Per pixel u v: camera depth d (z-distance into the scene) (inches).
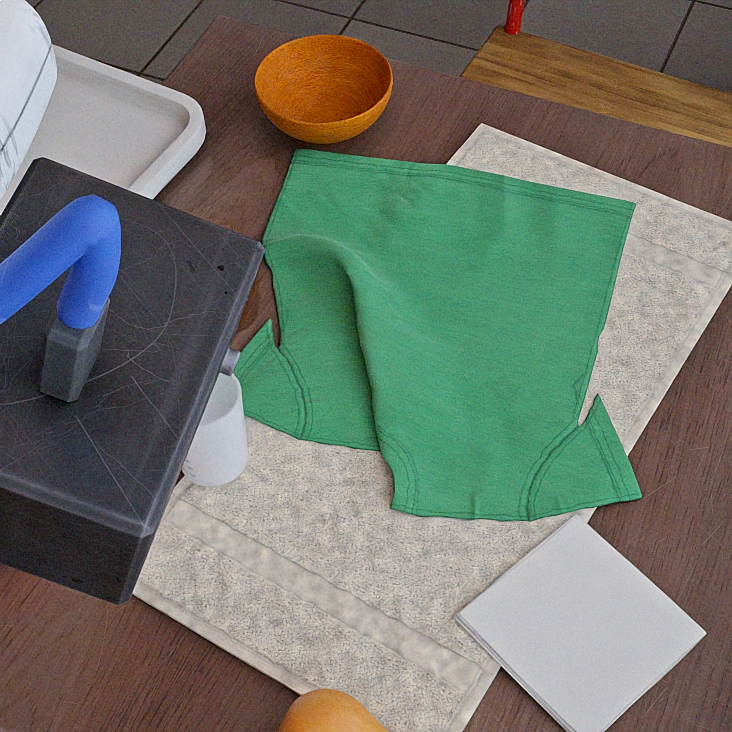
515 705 30.65
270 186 42.08
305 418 35.79
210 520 33.89
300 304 38.55
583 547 32.99
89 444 7.94
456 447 34.95
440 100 44.54
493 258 39.44
